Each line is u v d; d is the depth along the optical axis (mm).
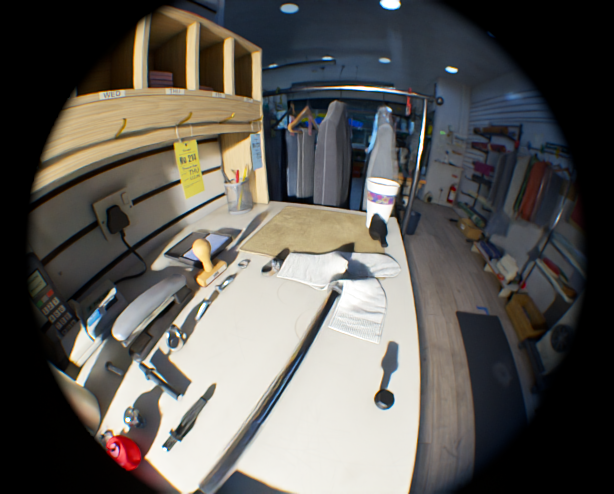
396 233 439
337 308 248
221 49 249
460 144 2623
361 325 226
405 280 297
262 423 116
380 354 191
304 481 81
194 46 171
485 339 925
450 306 1259
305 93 5090
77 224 176
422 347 1003
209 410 131
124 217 251
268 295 275
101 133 112
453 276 1567
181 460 77
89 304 174
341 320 234
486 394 596
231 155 544
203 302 245
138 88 136
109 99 100
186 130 249
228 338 209
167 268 321
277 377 157
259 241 399
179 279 236
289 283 297
